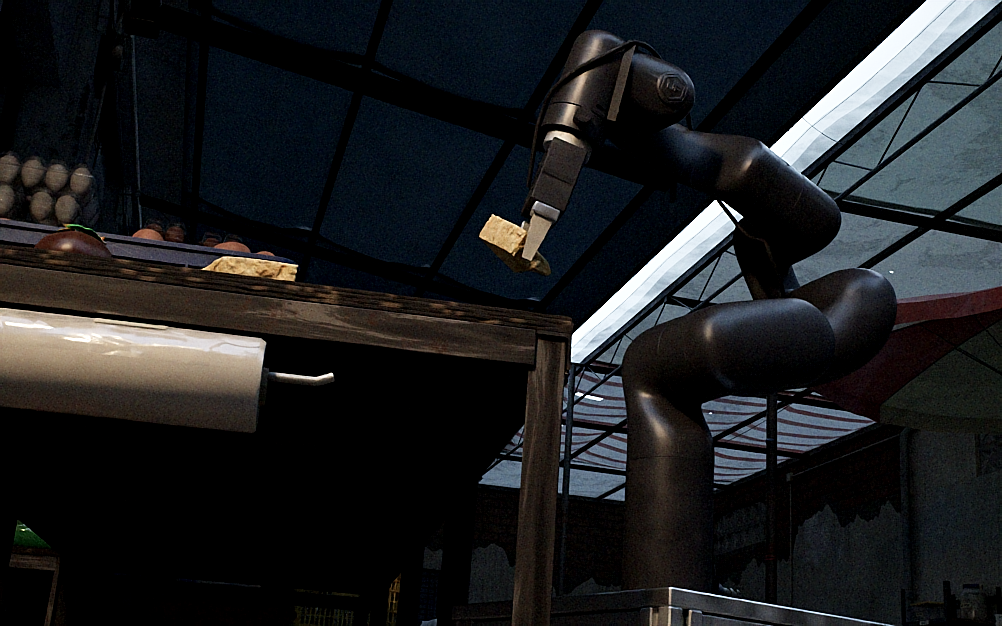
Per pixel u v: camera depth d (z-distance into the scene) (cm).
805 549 1068.2
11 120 480.7
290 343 109.9
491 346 100.4
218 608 238.0
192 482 176.5
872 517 970.1
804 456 1079.5
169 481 177.0
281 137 603.8
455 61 516.5
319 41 530.7
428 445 144.1
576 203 608.0
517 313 101.7
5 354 85.6
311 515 192.0
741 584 1180.6
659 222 581.7
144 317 95.9
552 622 121.6
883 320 150.4
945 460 886.2
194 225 757.3
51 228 143.9
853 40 417.1
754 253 160.8
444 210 647.7
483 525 1308.0
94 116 520.4
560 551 838.3
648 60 145.4
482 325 100.8
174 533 225.4
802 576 1066.4
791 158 573.8
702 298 751.3
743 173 150.8
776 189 151.9
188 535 226.5
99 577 293.2
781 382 133.1
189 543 236.5
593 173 582.0
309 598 306.8
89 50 497.6
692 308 763.8
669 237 558.7
